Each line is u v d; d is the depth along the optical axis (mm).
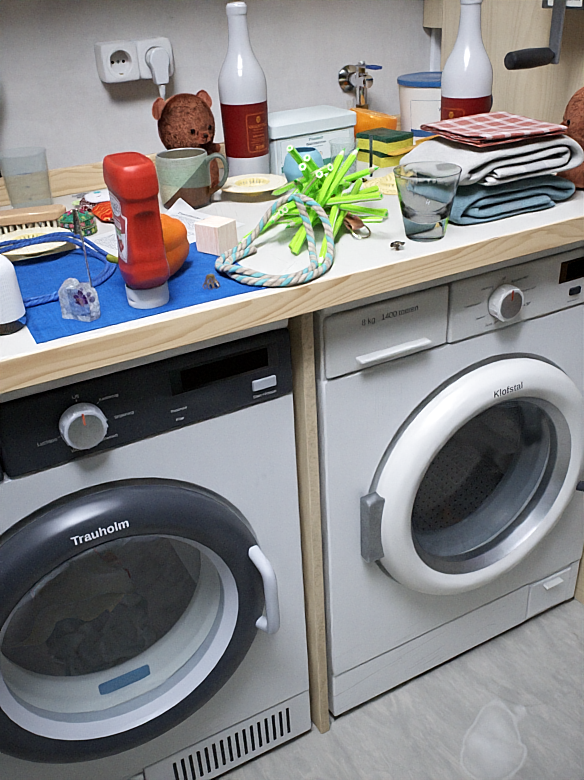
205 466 1050
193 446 1026
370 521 1209
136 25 1361
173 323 882
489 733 1414
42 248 1043
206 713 1261
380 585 1336
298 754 1397
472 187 1107
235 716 1299
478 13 1201
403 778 1347
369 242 1066
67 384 903
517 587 1544
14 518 945
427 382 1183
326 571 1273
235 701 1283
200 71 1447
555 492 1404
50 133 1369
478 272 1135
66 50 1325
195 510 1020
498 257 1078
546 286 1213
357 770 1364
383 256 1015
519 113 1450
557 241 1119
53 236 1078
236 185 1274
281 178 1301
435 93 1466
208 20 1415
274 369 1031
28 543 931
